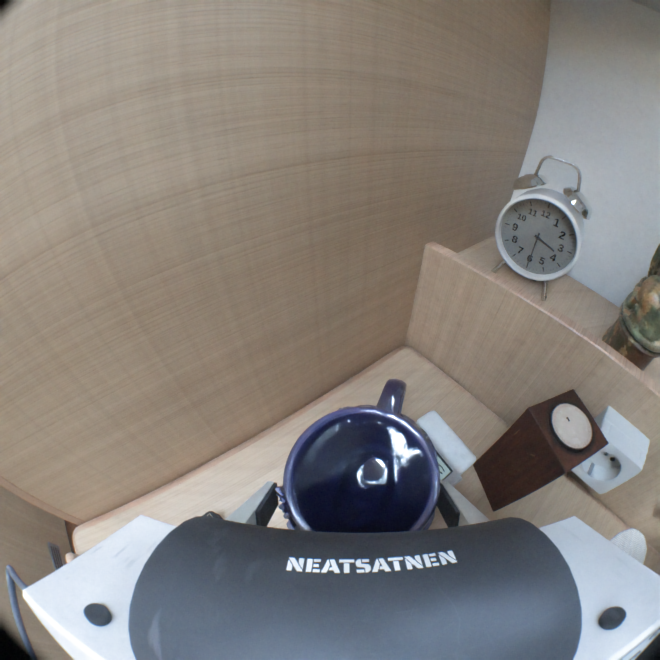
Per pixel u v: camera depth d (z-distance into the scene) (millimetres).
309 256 202
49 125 60
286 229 177
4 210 61
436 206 266
